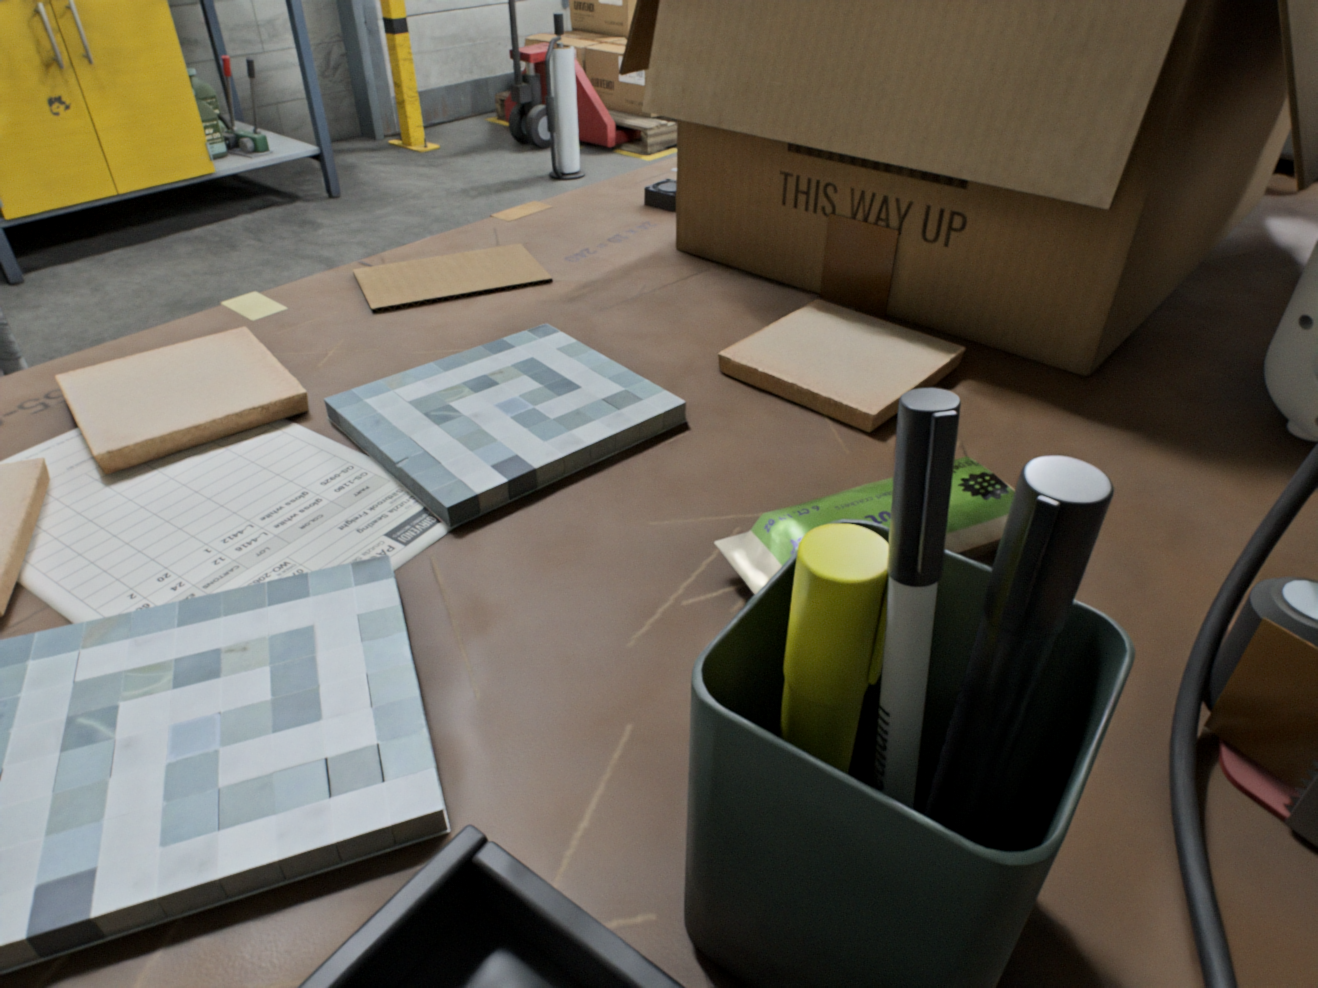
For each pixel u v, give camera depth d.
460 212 3.323
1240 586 0.291
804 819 0.174
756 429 0.449
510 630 0.333
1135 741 0.292
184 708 0.287
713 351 0.519
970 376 0.495
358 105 4.120
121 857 0.245
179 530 0.381
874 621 0.172
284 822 0.254
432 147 4.021
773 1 0.491
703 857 0.206
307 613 0.322
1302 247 0.656
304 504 0.396
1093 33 0.399
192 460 0.424
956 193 0.494
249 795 0.261
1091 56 0.401
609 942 0.208
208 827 0.252
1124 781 0.279
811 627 0.173
